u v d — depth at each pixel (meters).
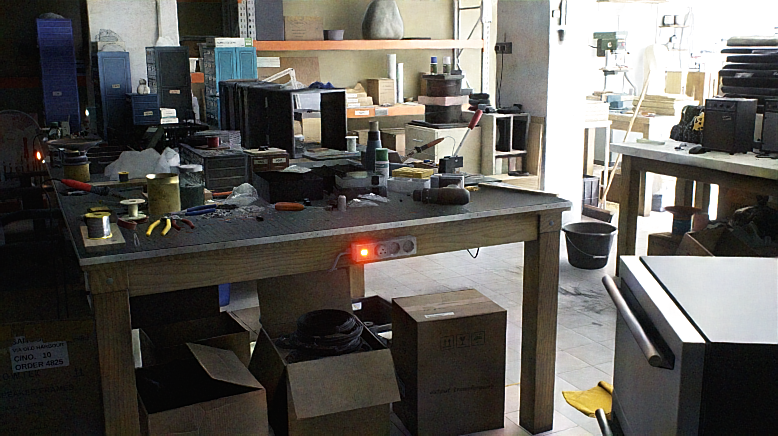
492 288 4.415
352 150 3.563
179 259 2.081
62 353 2.407
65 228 2.581
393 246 2.334
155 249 2.018
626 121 6.268
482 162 5.707
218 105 4.985
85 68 5.935
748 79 4.448
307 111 4.494
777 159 3.803
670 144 4.409
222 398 2.330
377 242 2.294
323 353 2.558
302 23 6.863
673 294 1.675
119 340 2.041
